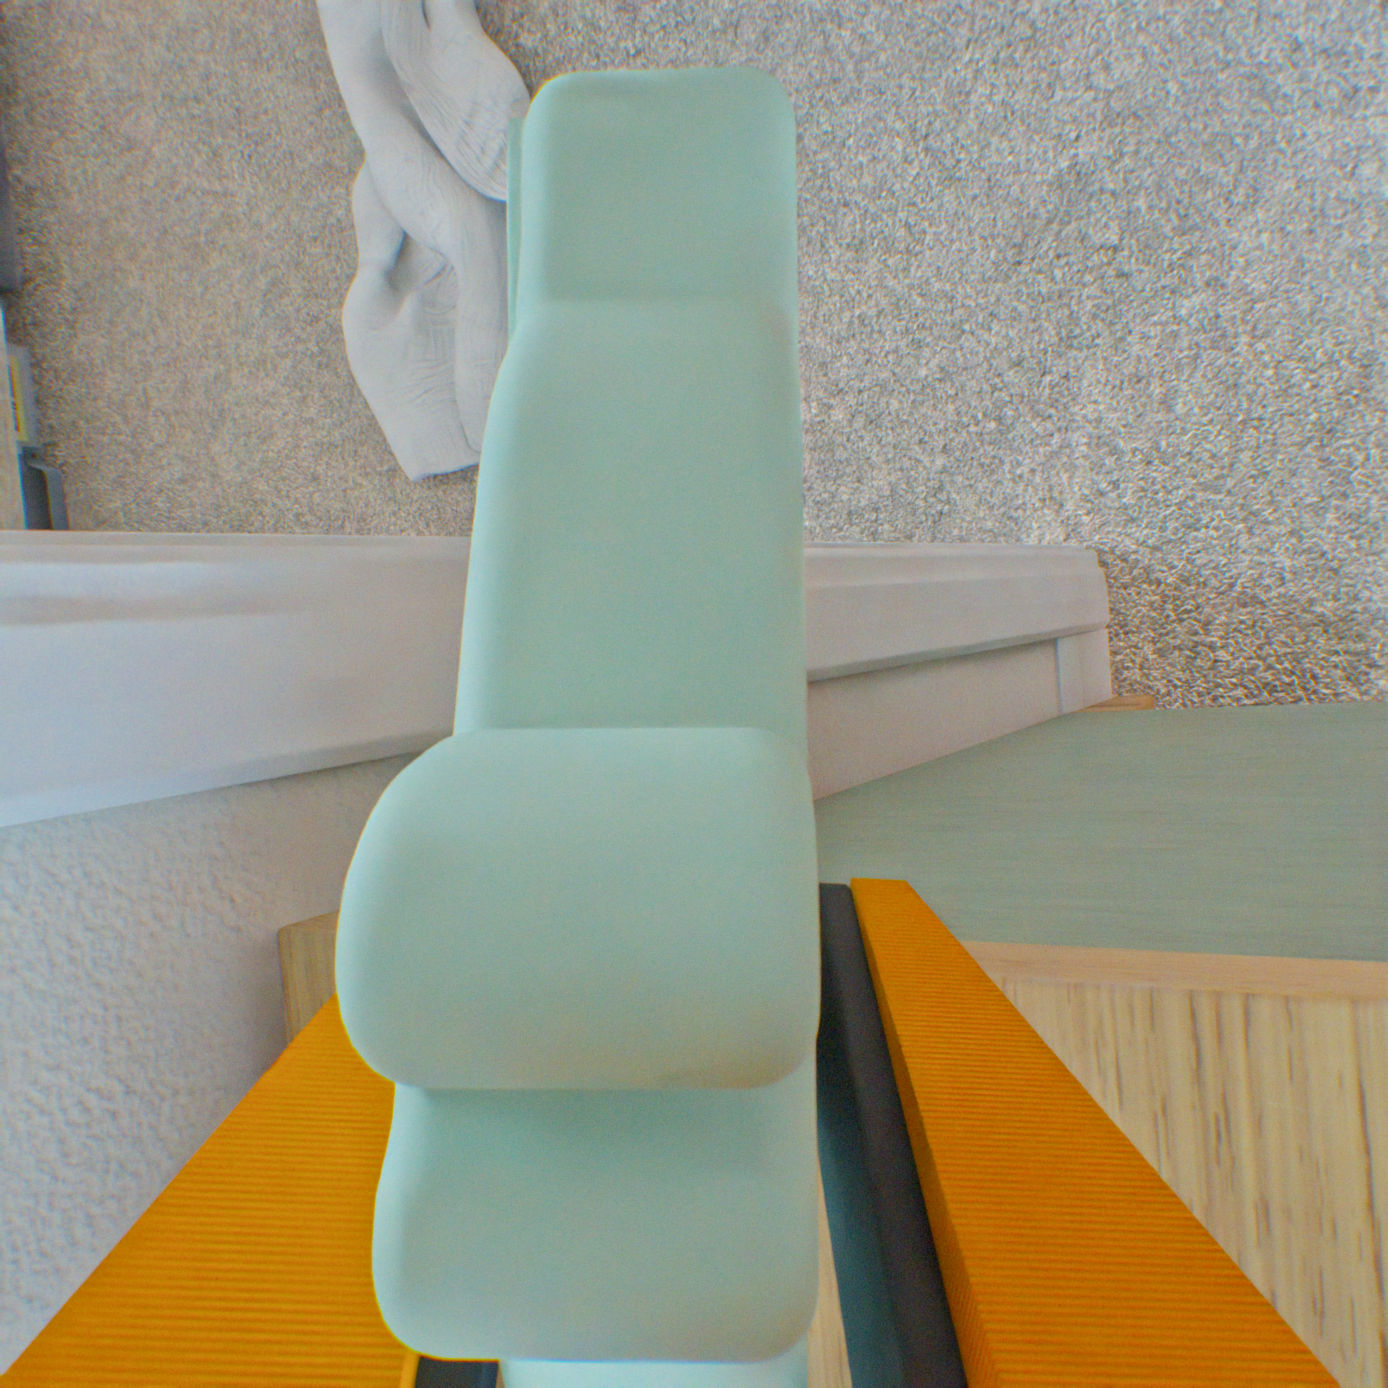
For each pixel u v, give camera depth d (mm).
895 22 1059
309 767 361
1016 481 1047
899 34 1058
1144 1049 232
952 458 1071
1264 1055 223
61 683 298
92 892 319
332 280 1383
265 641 346
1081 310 1009
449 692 402
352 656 371
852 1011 61
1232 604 977
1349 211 914
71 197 1574
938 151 1052
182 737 323
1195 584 988
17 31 1593
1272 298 943
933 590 730
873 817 530
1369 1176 216
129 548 322
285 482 1446
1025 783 590
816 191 1106
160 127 1487
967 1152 51
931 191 1058
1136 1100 234
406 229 1232
